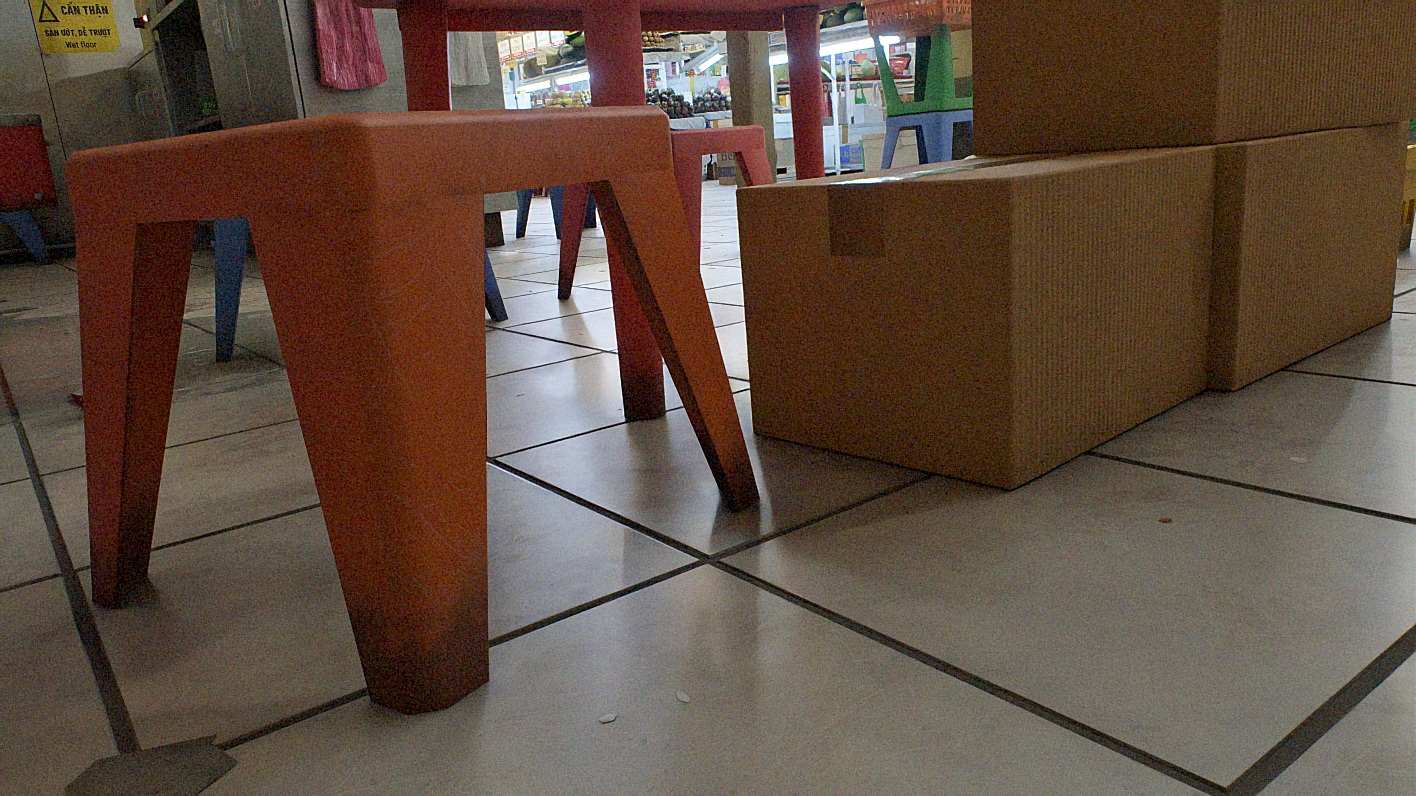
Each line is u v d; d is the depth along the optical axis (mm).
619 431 866
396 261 436
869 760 383
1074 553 548
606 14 831
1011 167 714
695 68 6830
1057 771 367
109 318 543
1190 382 808
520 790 384
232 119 3053
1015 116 940
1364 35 881
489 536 648
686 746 402
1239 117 799
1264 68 806
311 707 457
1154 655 439
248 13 2671
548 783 386
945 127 3468
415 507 439
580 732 419
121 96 4399
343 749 422
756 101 2022
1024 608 491
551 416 938
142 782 410
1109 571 523
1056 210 635
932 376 671
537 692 453
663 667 465
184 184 483
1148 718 394
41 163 3889
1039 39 901
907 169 837
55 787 412
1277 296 846
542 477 759
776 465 740
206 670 501
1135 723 392
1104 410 715
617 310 884
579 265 2218
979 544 570
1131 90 836
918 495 654
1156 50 811
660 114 597
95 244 541
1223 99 783
